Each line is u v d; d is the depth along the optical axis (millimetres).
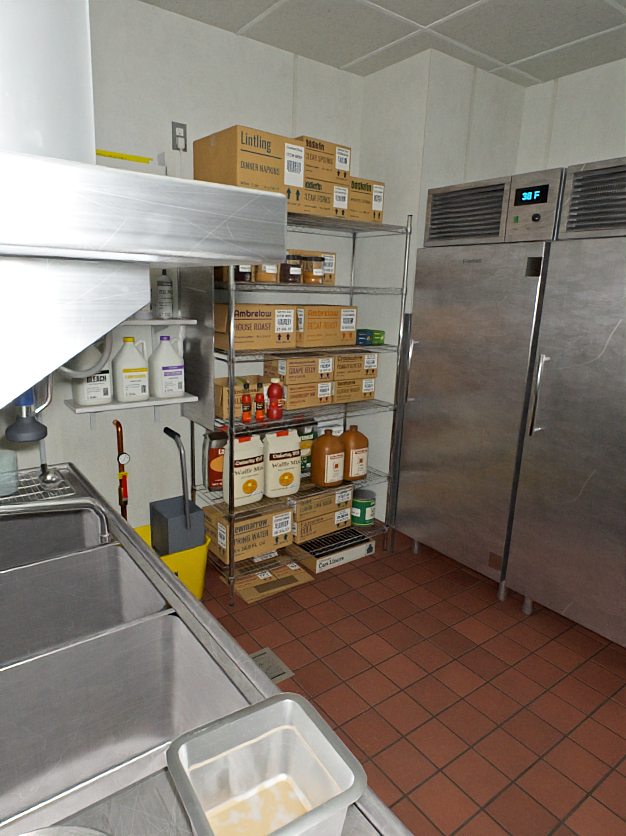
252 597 2588
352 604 2587
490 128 2857
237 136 2109
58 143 251
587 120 2714
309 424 2970
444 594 2698
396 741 1809
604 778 1694
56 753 902
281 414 2507
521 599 2675
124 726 970
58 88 248
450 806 1584
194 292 2407
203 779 600
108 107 2186
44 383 2267
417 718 1908
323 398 2827
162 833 586
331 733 600
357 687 2047
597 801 1615
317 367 2753
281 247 238
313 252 2595
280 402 2488
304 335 2589
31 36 229
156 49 2245
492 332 2392
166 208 205
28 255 239
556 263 2122
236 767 621
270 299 2829
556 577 2279
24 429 899
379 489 3154
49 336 251
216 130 2468
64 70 252
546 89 2862
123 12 2145
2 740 843
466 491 2611
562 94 2798
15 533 1397
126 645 937
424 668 2163
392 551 3116
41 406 927
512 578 2457
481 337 2441
